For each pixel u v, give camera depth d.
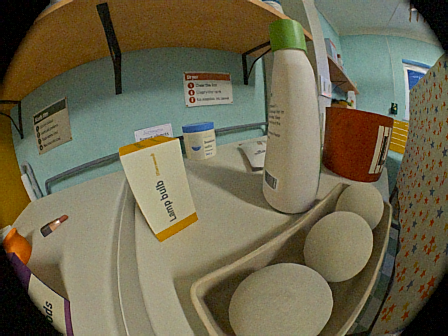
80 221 0.134
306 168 0.142
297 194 0.152
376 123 0.150
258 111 0.670
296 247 0.117
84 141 0.295
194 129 0.362
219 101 0.537
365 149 0.181
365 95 1.250
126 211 0.231
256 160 0.311
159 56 0.354
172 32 0.263
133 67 0.320
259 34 0.326
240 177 0.284
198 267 0.109
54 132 0.197
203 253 0.125
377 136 0.157
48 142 0.184
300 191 0.150
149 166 0.115
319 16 0.748
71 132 0.252
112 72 0.283
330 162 0.265
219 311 0.064
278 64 0.128
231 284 0.084
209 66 0.467
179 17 0.198
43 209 0.115
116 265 0.101
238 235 0.148
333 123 0.237
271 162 0.172
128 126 0.383
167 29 0.240
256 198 0.213
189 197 0.157
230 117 0.595
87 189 0.242
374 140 0.163
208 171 0.322
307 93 0.120
